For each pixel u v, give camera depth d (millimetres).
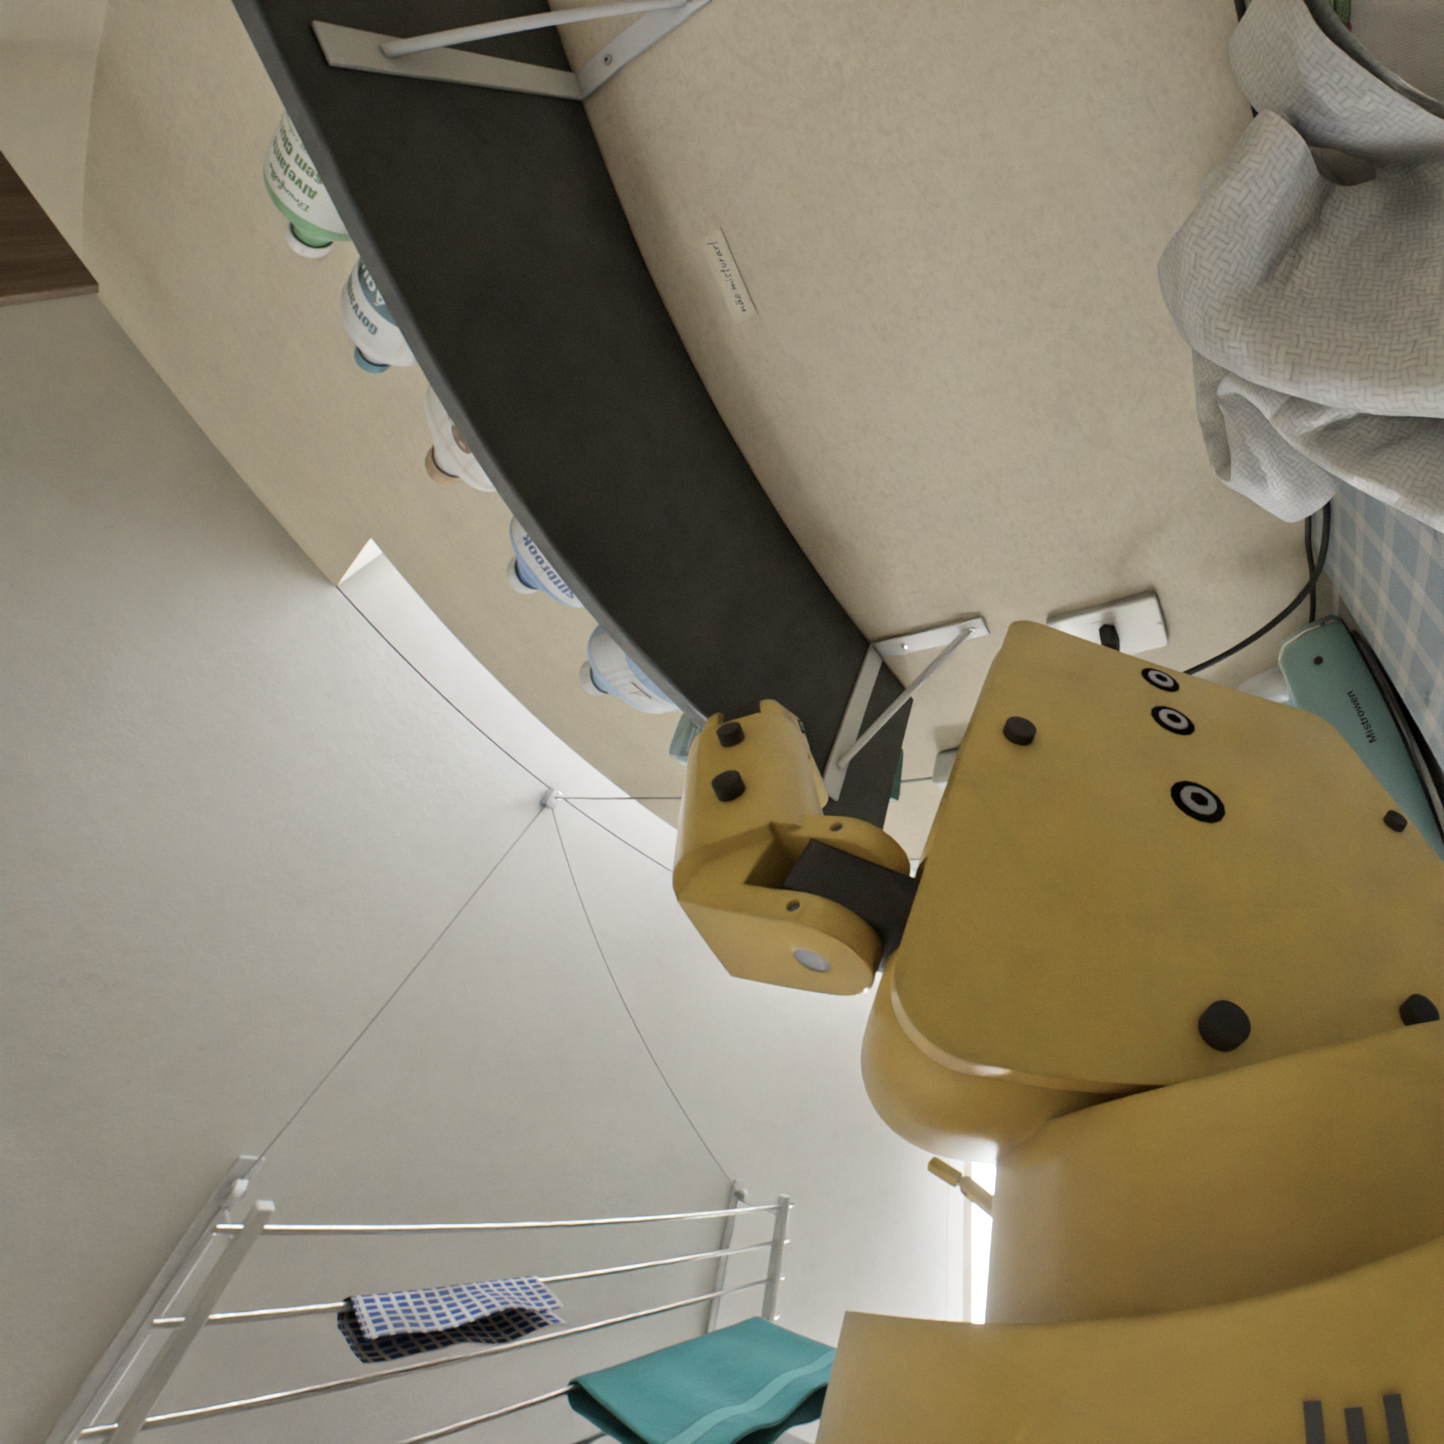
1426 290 130
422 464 296
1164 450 421
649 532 260
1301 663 442
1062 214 311
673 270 281
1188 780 67
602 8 133
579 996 551
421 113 84
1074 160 291
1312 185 140
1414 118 103
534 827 644
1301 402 178
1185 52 253
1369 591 350
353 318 116
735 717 69
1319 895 51
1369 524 322
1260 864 54
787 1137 794
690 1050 724
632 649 232
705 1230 423
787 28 206
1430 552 246
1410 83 134
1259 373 154
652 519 265
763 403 354
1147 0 231
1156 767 68
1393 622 316
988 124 270
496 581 402
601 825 825
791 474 393
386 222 82
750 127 239
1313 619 510
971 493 424
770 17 198
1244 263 143
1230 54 132
